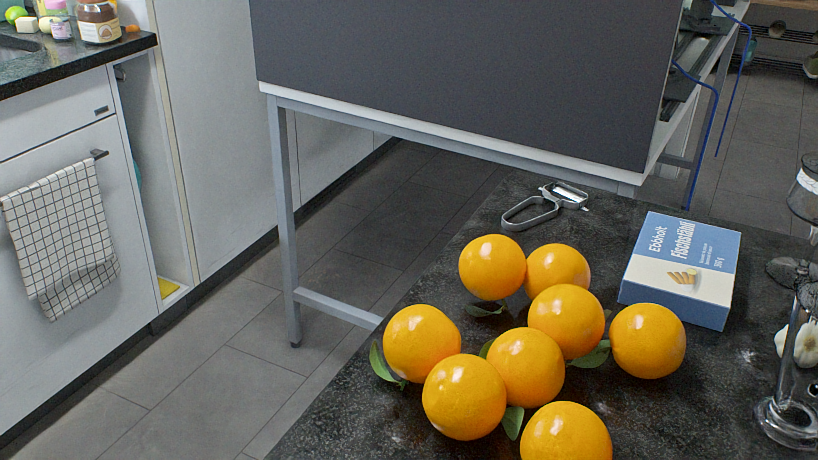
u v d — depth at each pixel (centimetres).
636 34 120.0
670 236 93.5
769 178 314.7
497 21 131.0
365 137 293.9
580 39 125.0
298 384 198.7
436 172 311.6
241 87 213.2
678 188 304.5
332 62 153.9
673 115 155.3
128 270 190.6
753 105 389.2
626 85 124.7
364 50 148.4
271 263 248.8
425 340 68.3
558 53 128.1
